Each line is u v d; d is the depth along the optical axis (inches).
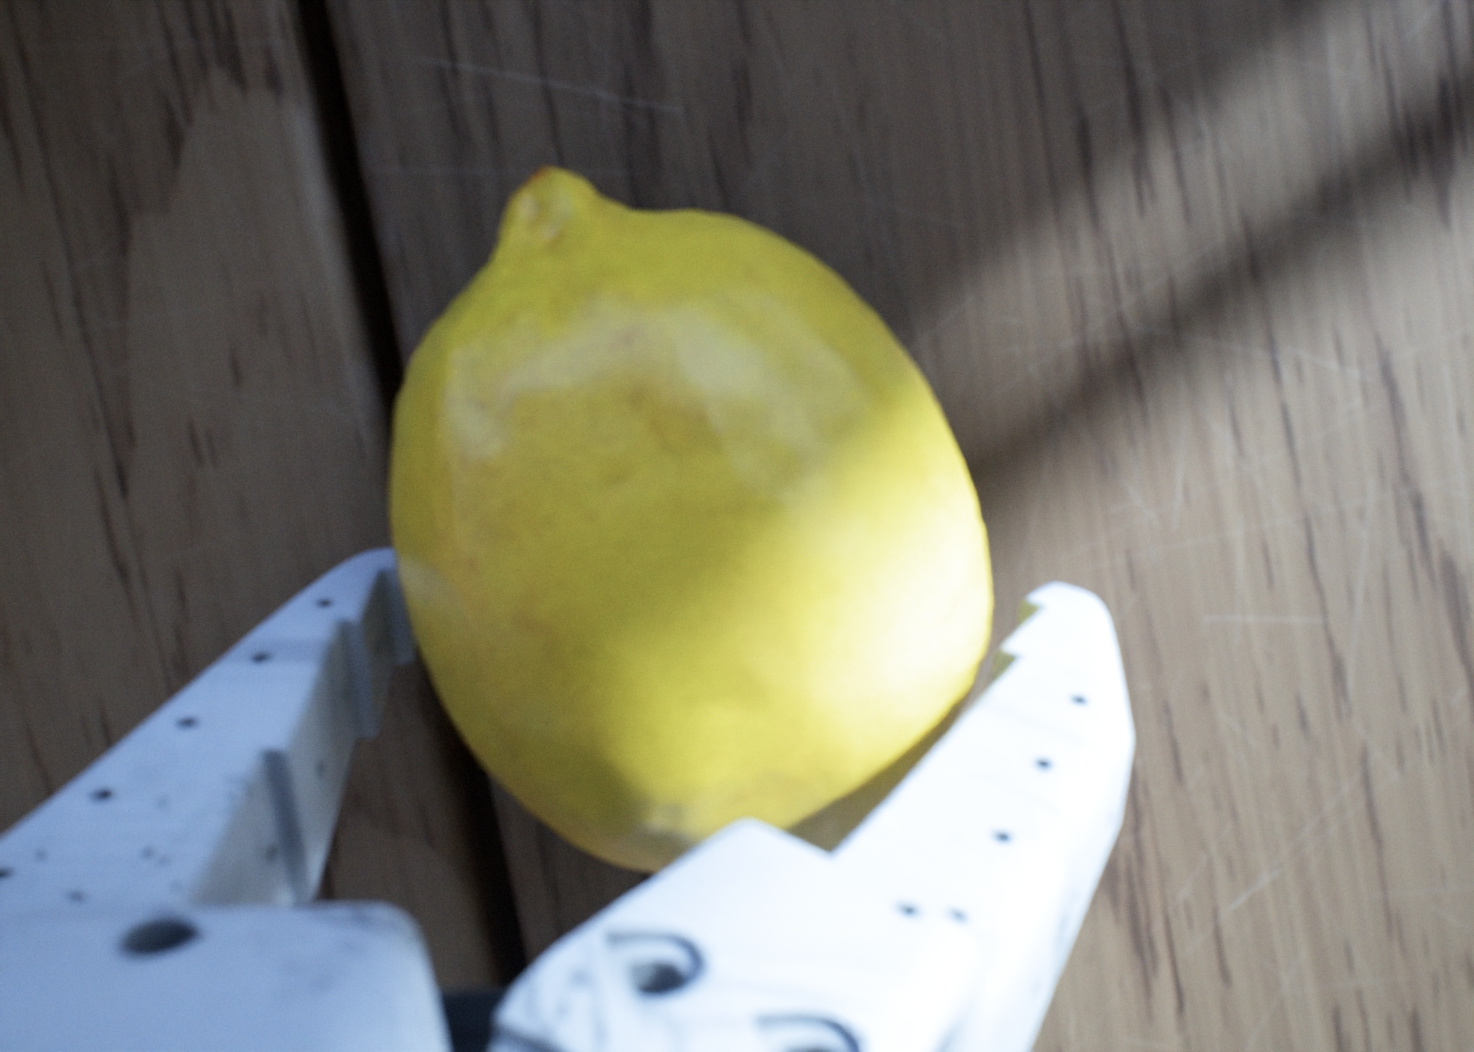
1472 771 6.77
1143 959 6.84
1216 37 6.39
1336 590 6.67
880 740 4.80
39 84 6.34
